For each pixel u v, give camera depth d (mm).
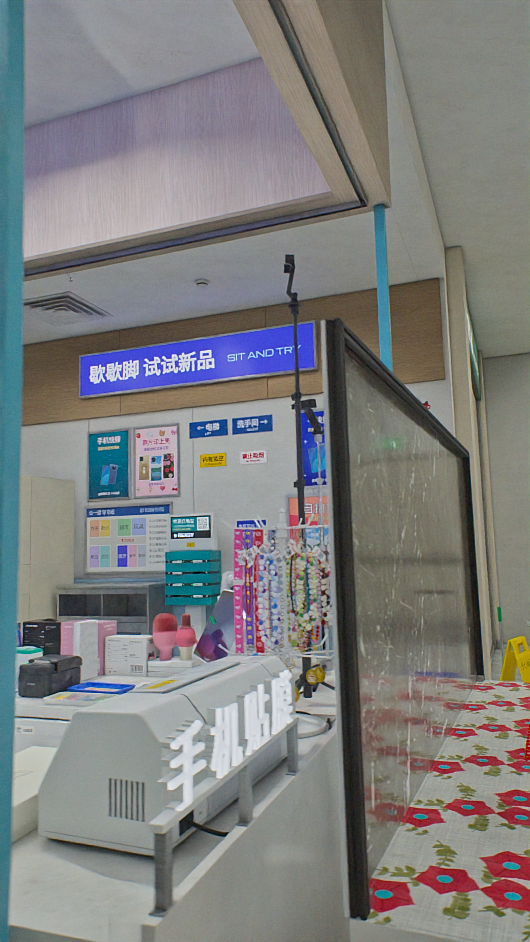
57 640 2347
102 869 885
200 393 5655
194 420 5682
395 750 1043
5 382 775
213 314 5687
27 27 2568
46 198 3067
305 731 1460
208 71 2815
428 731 1297
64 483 5841
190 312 5626
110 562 5825
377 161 2413
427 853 935
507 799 1123
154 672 2197
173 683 1122
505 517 8096
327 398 854
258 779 1172
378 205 2649
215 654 1928
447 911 790
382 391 1147
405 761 1099
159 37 2627
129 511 5810
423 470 1467
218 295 5265
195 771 804
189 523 5352
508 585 8007
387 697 1022
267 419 5439
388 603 1074
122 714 939
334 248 4493
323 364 861
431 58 3200
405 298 5108
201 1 2464
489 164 4099
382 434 1123
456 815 1061
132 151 2922
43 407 6227
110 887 838
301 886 1132
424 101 3502
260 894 966
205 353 5619
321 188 2586
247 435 5492
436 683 1417
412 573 1271
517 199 4525
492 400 8290
